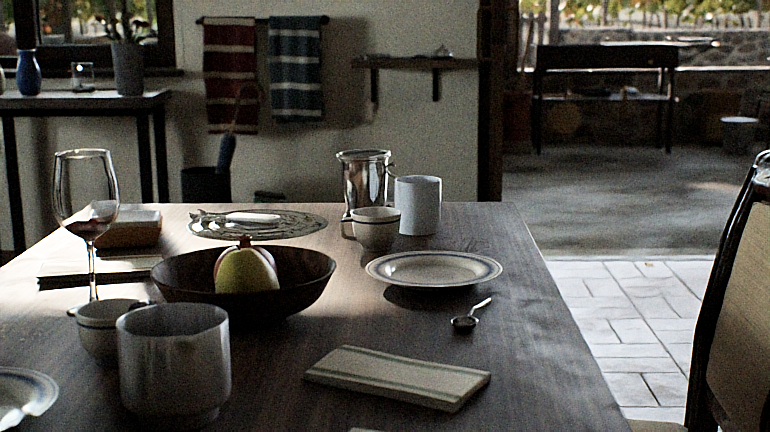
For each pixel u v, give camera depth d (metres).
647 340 3.414
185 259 1.369
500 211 1.943
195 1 4.163
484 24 4.145
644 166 6.826
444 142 4.269
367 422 0.990
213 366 0.966
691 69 7.804
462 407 1.023
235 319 1.215
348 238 1.650
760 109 7.863
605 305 3.801
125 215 1.747
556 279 4.154
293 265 1.391
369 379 1.069
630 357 3.257
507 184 6.236
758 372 1.358
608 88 7.856
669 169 6.699
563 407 1.020
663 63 7.196
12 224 4.302
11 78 4.254
